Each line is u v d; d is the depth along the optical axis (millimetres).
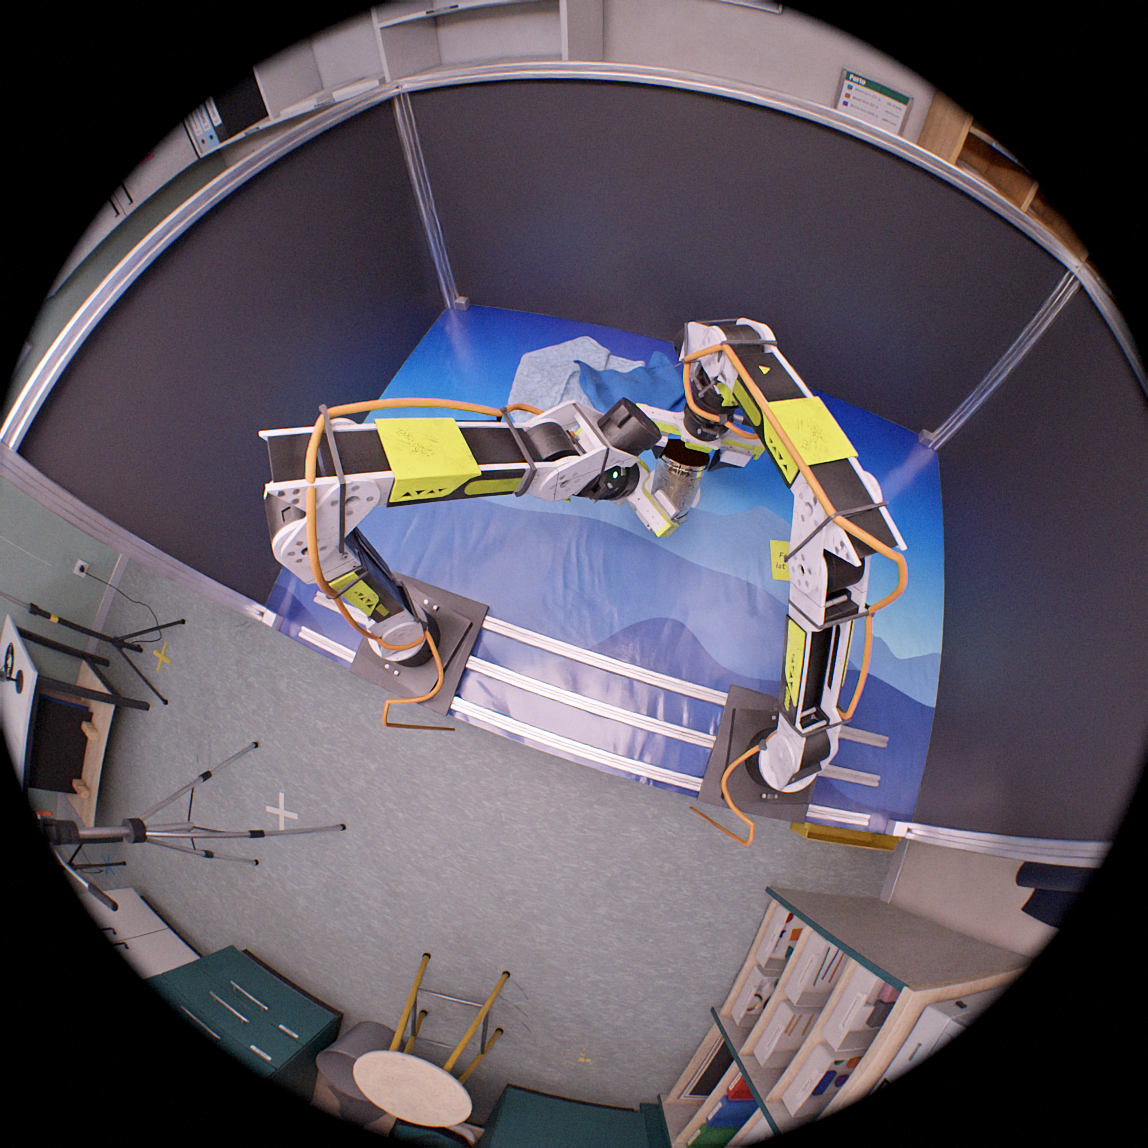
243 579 672
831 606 433
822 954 880
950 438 796
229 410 534
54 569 1210
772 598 739
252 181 362
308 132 372
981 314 529
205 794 1340
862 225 517
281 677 1531
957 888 846
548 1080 957
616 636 723
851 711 442
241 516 630
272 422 634
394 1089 534
